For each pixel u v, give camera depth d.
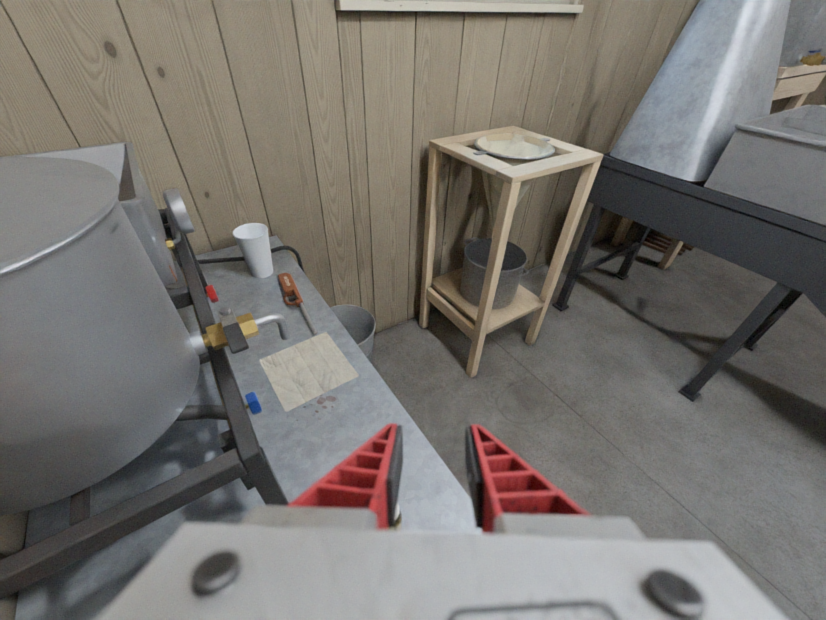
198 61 0.881
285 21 0.927
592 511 1.203
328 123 1.126
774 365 1.712
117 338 0.326
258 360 0.806
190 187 1.023
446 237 1.707
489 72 1.331
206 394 0.735
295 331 0.879
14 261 0.240
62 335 0.284
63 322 0.282
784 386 1.617
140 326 0.351
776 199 1.123
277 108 1.028
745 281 2.234
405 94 1.206
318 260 1.394
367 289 1.622
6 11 0.692
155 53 0.833
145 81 0.850
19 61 0.733
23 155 0.648
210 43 0.874
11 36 0.711
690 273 2.290
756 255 1.202
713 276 2.269
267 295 0.982
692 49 1.258
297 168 1.154
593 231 1.685
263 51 0.938
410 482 0.609
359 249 1.470
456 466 1.311
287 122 1.063
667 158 1.343
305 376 0.772
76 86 0.796
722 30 1.194
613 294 2.108
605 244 2.547
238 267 1.081
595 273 2.269
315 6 0.943
